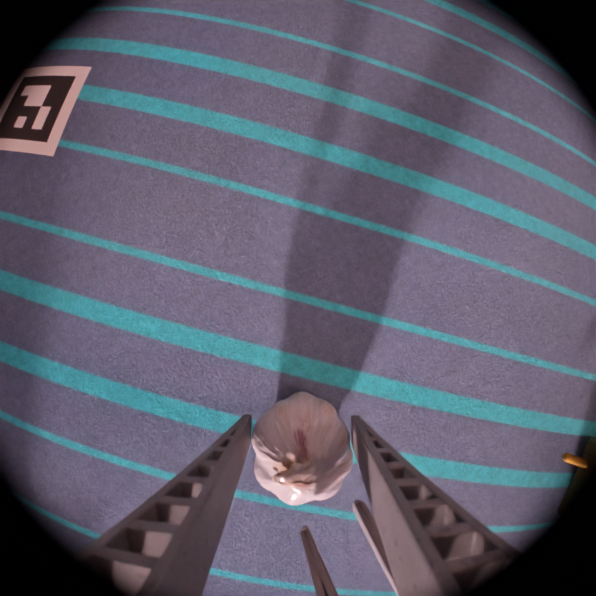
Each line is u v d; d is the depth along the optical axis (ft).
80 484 0.500
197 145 0.575
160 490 0.249
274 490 0.434
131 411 0.522
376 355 0.571
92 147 0.556
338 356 0.564
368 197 0.597
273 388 0.549
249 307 0.557
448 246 0.604
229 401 0.540
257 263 0.566
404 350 0.577
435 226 0.605
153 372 0.532
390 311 0.581
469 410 0.579
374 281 0.583
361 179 0.599
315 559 0.339
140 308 0.540
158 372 0.533
